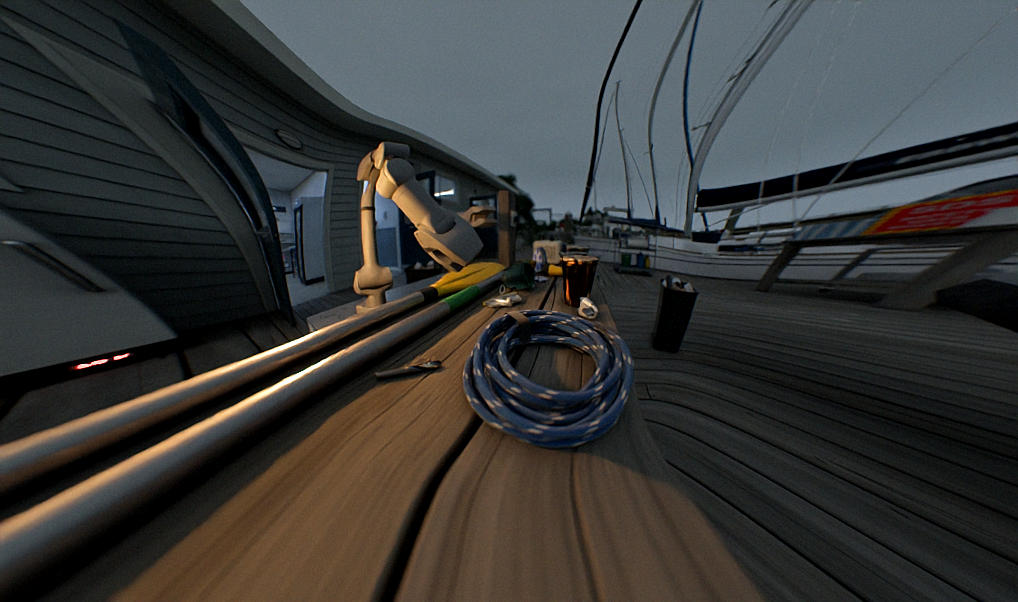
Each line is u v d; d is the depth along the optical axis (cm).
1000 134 370.8
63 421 87.8
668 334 110.0
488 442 13.2
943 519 59.3
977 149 374.7
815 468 60.4
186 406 14.2
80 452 13.0
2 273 102.9
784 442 64.2
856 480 60.8
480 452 12.1
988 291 69.3
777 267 237.1
